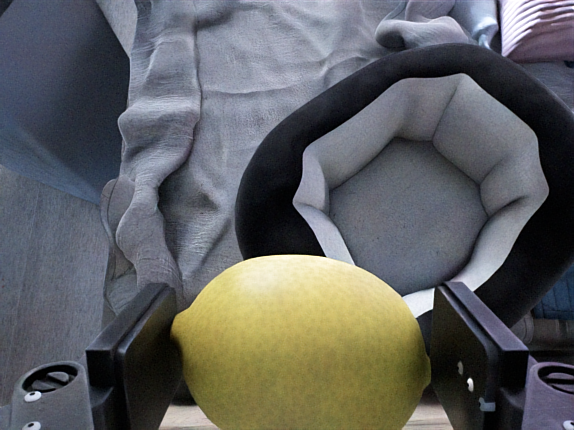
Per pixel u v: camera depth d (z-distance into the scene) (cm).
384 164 74.7
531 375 8.0
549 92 61.1
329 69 85.8
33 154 96.6
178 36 89.4
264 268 11.2
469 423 9.7
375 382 10.0
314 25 91.3
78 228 125.3
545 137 58.8
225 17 92.4
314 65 87.9
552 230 59.1
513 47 77.7
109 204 72.6
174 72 86.4
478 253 64.7
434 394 77.9
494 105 60.7
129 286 70.8
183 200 78.9
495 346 8.8
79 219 126.3
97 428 8.3
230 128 84.1
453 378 10.7
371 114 63.7
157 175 74.5
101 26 98.7
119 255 72.0
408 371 10.6
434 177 73.4
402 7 90.7
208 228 76.5
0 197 130.1
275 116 84.3
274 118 84.1
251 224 58.0
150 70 86.9
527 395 7.4
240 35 91.2
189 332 10.9
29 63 84.1
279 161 59.4
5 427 7.6
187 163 80.1
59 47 89.6
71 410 7.2
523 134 59.5
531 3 75.8
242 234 59.2
